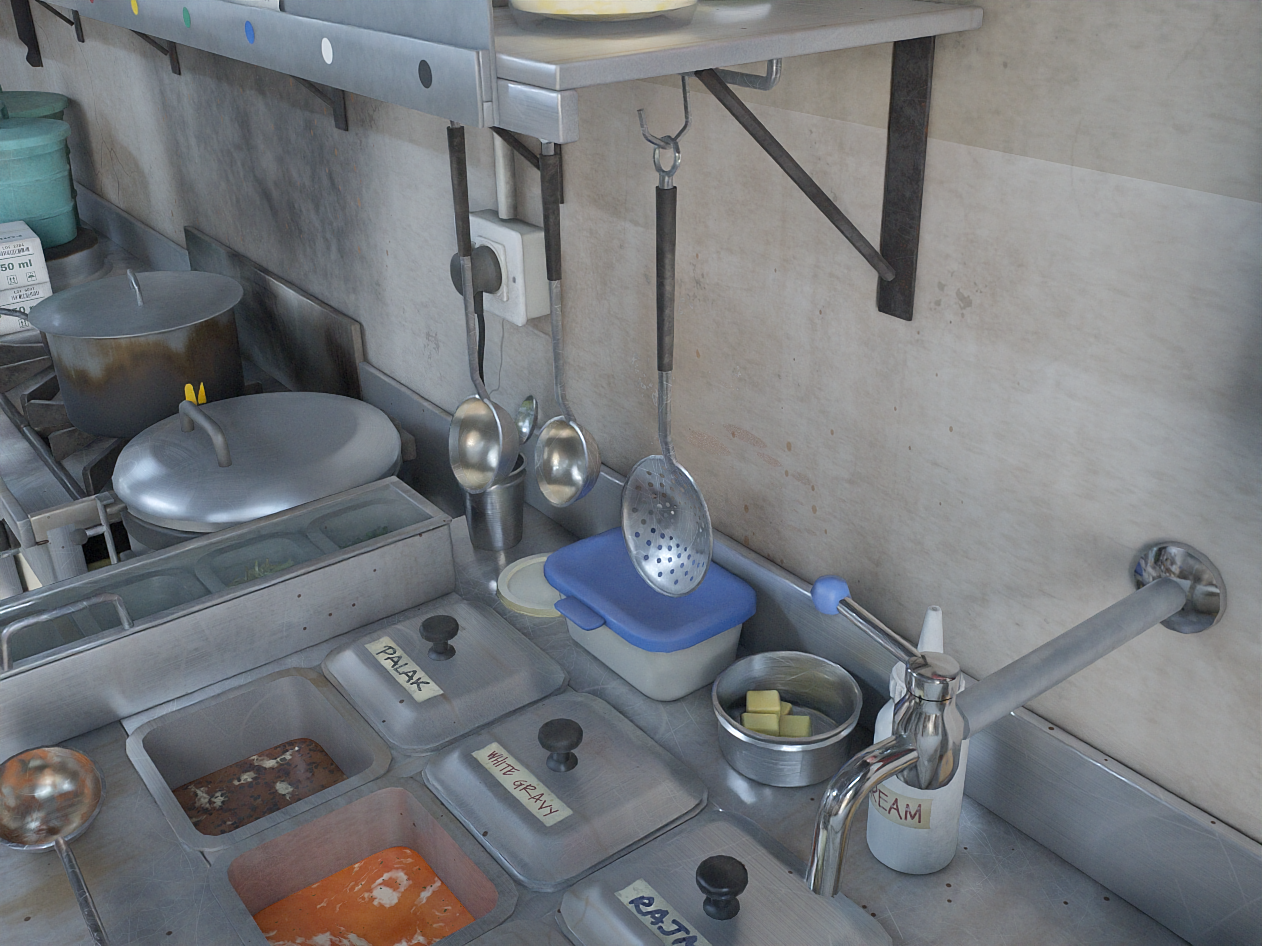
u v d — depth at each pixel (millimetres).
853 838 866
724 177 947
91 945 796
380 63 668
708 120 943
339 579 1082
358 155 1447
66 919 816
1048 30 695
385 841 936
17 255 1882
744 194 934
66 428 1691
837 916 777
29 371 1787
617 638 1011
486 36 593
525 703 1001
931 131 779
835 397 918
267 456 1290
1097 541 766
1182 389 691
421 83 638
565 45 614
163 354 1495
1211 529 702
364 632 1109
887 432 885
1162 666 754
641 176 1029
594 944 777
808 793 908
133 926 809
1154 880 785
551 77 567
